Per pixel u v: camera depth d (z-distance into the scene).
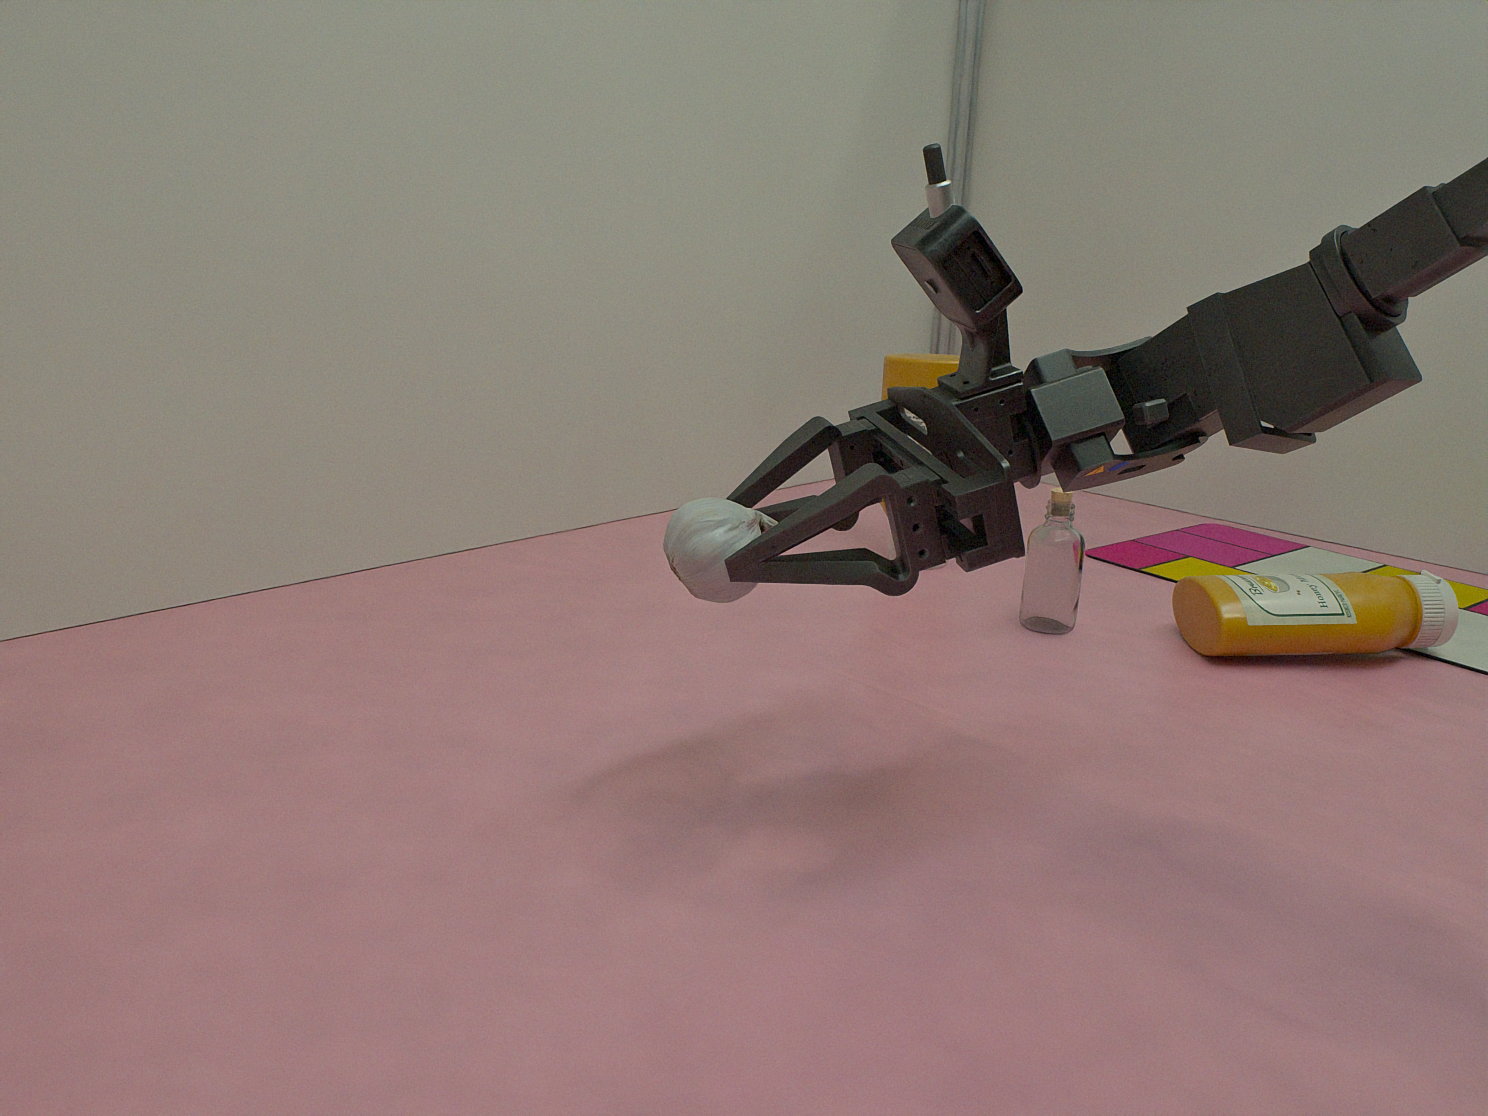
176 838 0.521
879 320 1.282
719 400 1.137
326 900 0.480
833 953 0.458
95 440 0.750
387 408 0.889
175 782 0.571
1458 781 0.625
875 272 1.258
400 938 0.457
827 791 0.587
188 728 0.629
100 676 0.691
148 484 0.779
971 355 0.513
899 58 1.206
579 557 0.963
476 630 0.790
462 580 0.893
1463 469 1.013
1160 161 1.151
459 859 0.513
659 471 1.103
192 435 0.792
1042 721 0.680
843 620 0.837
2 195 0.683
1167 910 0.496
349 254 0.840
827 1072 0.394
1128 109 1.164
